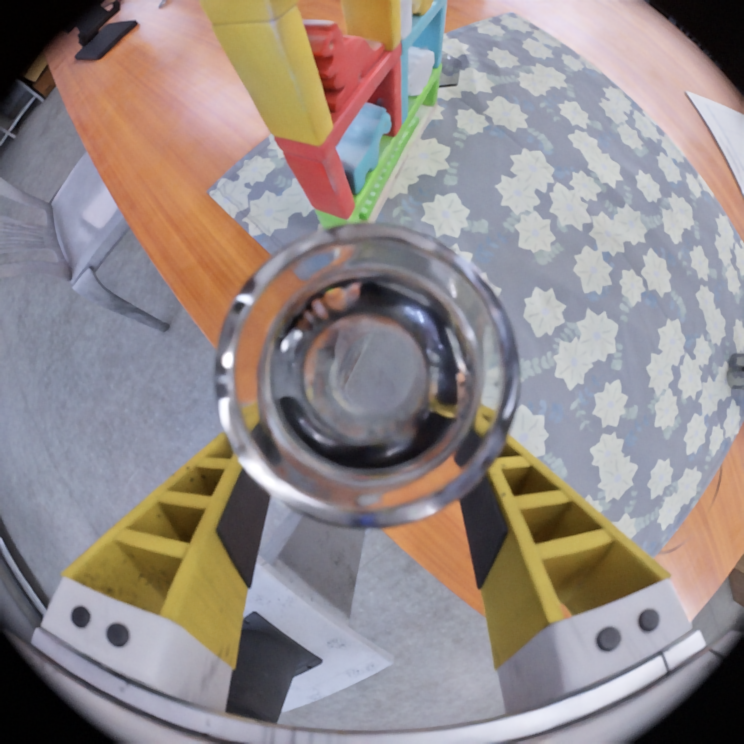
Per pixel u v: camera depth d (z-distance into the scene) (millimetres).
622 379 208
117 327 1029
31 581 1073
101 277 1039
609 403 208
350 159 145
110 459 1025
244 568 63
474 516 73
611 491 207
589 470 208
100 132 238
